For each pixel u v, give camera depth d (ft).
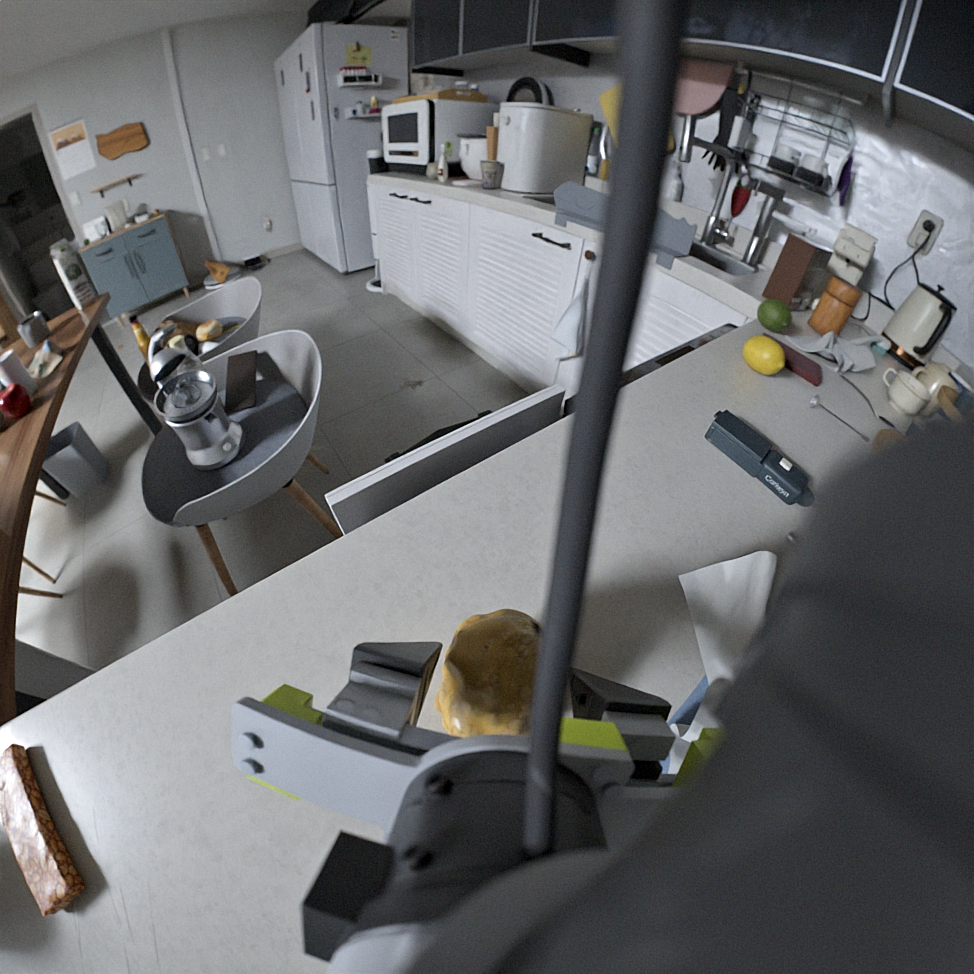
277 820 0.449
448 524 0.884
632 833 0.240
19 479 1.201
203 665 0.616
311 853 0.420
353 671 0.357
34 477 1.296
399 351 6.178
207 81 5.101
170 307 7.990
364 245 8.221
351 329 6.682
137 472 4.251
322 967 0.275
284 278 8.677
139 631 2.892
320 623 0.710
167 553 3.522
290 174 8.273
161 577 3.324
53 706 0.463
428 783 0.217
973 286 1.446
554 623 0.165
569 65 3.391
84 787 0.378
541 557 0.837
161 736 0.501
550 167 3.870
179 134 5.705
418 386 5.553
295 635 0.687
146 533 3.651
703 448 1.097
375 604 0.747
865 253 1.747
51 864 0.219
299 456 2.319
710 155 2.978
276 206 8.961
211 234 8.236
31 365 1.846
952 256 1.507
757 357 1.367
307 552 3.716
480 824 0.173
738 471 1.040
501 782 0.214
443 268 5.467
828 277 2.208
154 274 7.098
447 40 3.402
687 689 0.639
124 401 5.304
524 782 0.215
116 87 3.741
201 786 0.459
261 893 0.351
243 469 2.325
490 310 5.082
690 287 2.657
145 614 3.023
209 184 7.228
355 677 0.357
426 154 4.592
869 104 1.361
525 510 0.919
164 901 0.286
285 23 4.944
